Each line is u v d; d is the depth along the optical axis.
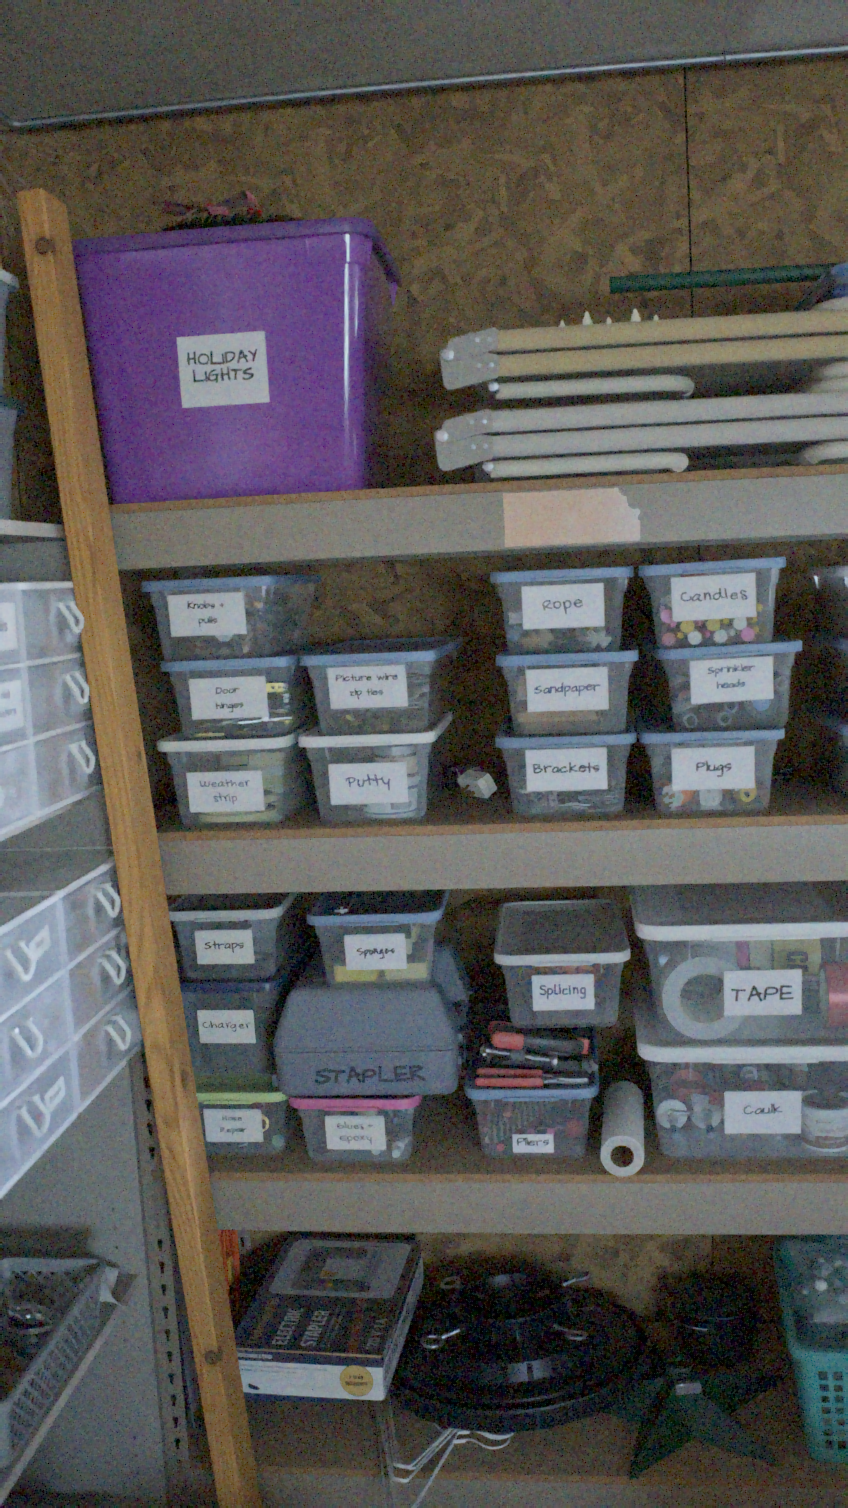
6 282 1.829
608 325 1.708
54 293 1.824
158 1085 1.956
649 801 2.105
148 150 2.387
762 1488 2.064
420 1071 2.054
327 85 2.282
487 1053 2.099
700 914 2.063
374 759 2.203
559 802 2.107
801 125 2.254
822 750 2.196
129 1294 2.089
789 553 2.348
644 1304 2.558
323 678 2.104
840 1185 1.987
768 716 1.967
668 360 1.704
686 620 1.935
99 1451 2.187
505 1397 2.153
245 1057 2.199
